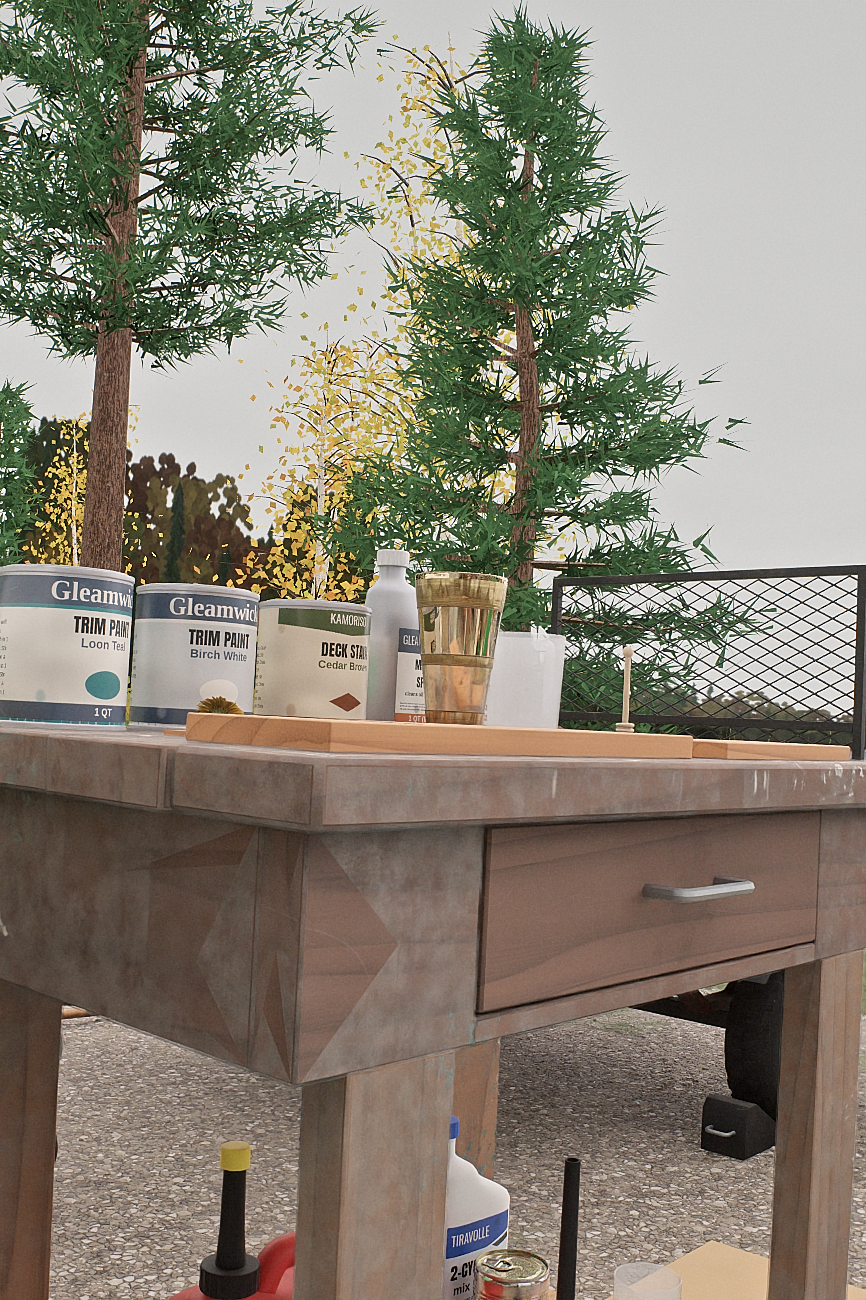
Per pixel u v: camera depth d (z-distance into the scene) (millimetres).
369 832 719
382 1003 727
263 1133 2502
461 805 733
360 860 714
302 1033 682
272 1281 1050
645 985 927
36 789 841
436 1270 760
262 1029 699
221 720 807
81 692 971
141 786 750
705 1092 2936
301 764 662
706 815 989
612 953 892
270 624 1179
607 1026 3553
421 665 1221
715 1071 3124
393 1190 733
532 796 781
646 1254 2002
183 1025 747
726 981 1013
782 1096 1157
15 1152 1034
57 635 965
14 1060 1035
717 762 974
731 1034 2585
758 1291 1869
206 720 817
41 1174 1051
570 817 813
